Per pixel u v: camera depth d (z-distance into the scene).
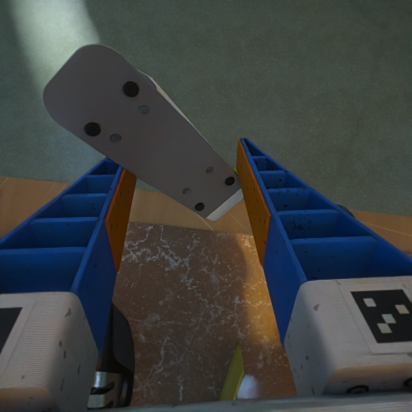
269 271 0.112
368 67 1.174
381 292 0.077
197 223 0.475
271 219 0.108
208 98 1.195
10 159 1.208
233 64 1.212
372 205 1.090
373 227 0.457
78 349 0.077
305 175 1.123
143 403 0.436
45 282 0.097
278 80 1.189
